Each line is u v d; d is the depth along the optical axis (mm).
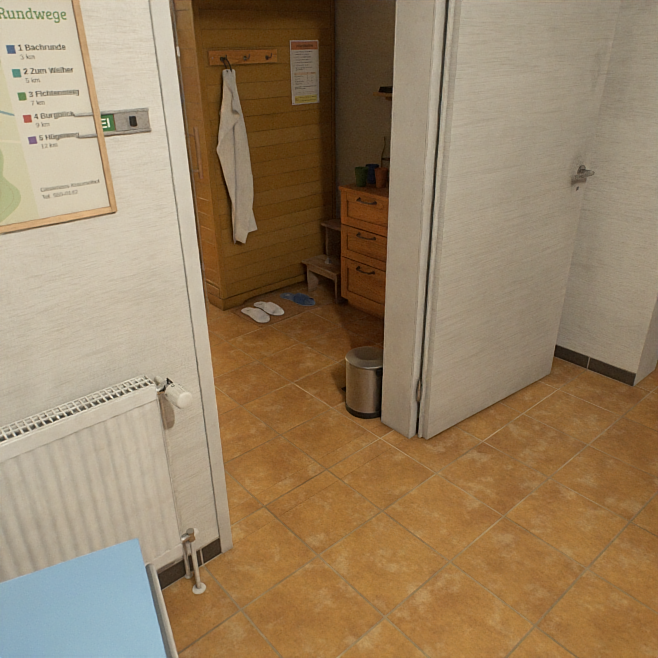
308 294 4044
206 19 3121
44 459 1356
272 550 2019
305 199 3973
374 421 2688
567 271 2766
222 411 2780
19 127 1188
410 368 2418
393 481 2322
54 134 1235
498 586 1875
